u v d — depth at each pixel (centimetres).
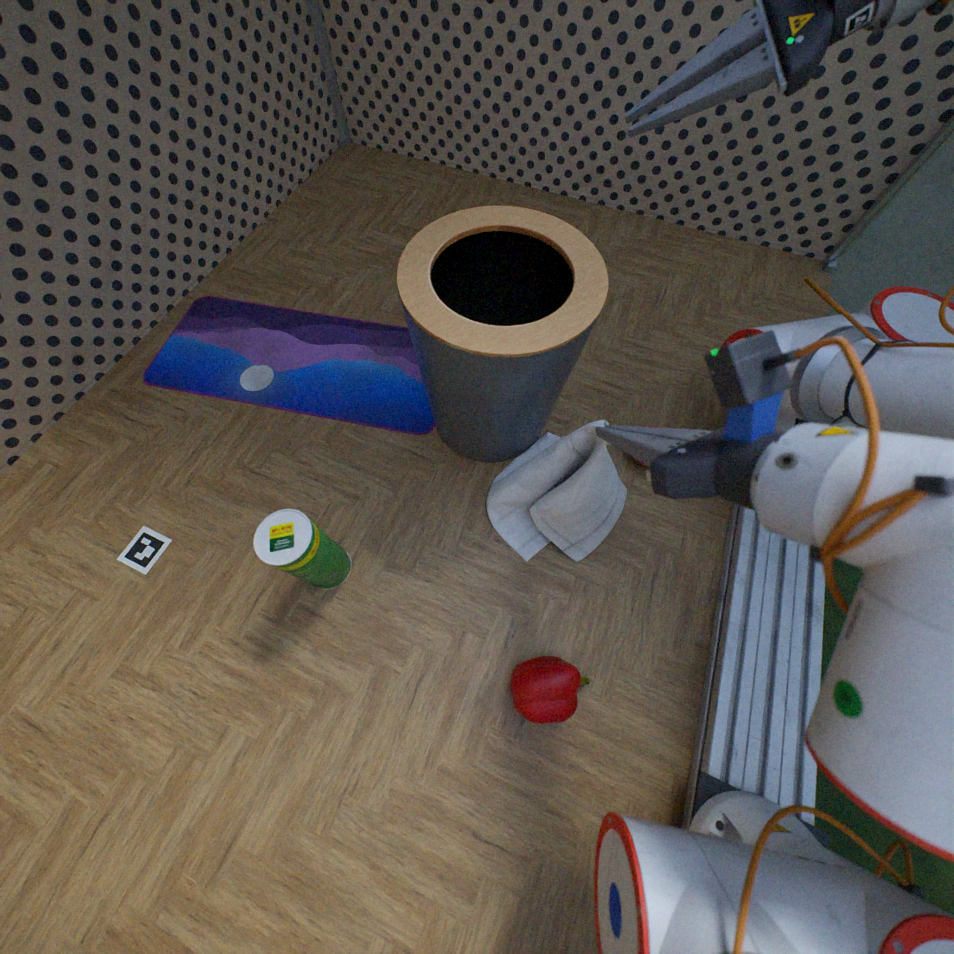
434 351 45.8
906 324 49.6
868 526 20.9
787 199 85.8
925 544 18.9
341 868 47.2
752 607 55.8
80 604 60.2
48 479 69.2
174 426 73.7
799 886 29.5
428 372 52.3
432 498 67.4
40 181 61.1
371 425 73.5
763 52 38.1
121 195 71.1
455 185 105.7
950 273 134.7
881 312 50.5
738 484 28.5
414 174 107.9
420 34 87.9
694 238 96.0
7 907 45.9
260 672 56.2
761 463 26.8
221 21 75.7
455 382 49.1
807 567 58.2
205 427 73.6
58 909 45.8
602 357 80.4
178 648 57.5
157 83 70.1
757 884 29.2
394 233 97.3
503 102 92.1
